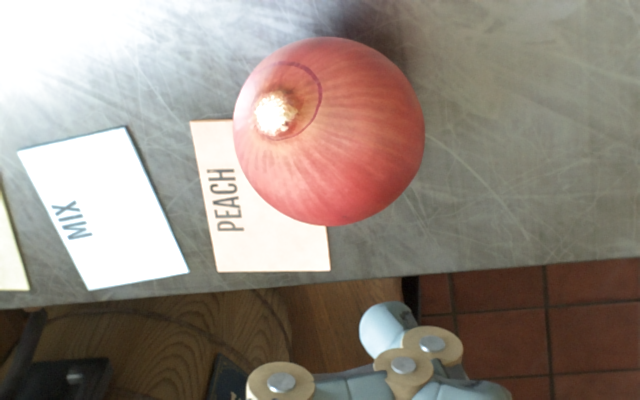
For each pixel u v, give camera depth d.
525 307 1.566
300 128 0.305
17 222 0.432
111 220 0.423
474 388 0.202
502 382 1.663
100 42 0.377
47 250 0.440
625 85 0.363
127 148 0.401
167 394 0.765
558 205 0.396
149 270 0.437
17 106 0.398
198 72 0.379
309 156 0.310
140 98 0.389
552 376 1.644
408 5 0.354
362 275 0.428
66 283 0.450
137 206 0.417
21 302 0.460
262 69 0.324
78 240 0.432
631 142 0.376
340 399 0.198
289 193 0.322
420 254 0.418
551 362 1.626
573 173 0.387
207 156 0.399
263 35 0.367
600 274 1.510
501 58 0.362
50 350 0.807
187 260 0.434
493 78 0.367
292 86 0.308
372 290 0.992
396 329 0.234
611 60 0.358
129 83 0.386
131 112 0.393
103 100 0.391
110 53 0.379
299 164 0.312
